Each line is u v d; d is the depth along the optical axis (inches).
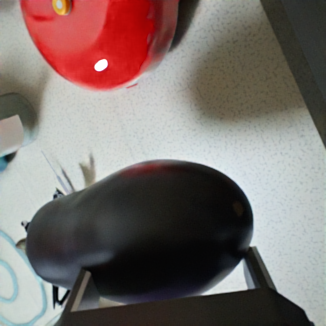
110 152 17.61
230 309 6.81
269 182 13.87
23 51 18.34
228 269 8.54
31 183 21.80
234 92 13.38
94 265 9.28
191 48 13.66
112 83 13.56
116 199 8.96
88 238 9.33
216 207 8.07
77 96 17.48
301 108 12.35
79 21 12.72
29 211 22.92
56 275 11.38
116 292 9.34
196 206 8.07
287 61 12.14
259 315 6.59
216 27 12.91
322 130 12.63
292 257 14.45
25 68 18.69
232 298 7.05
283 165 13.36
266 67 12.49
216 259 8.17
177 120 15.05
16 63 18.91
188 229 8.00
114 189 9.20
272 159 13.50
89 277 9.36
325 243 13.54
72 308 8.19
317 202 13.17
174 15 12.61
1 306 29.68
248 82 12.99
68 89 17.63
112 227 8.76
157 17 12.04
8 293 28.25
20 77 19.12
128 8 11.80
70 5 12.64
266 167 13.73
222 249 8.11
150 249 8.27
